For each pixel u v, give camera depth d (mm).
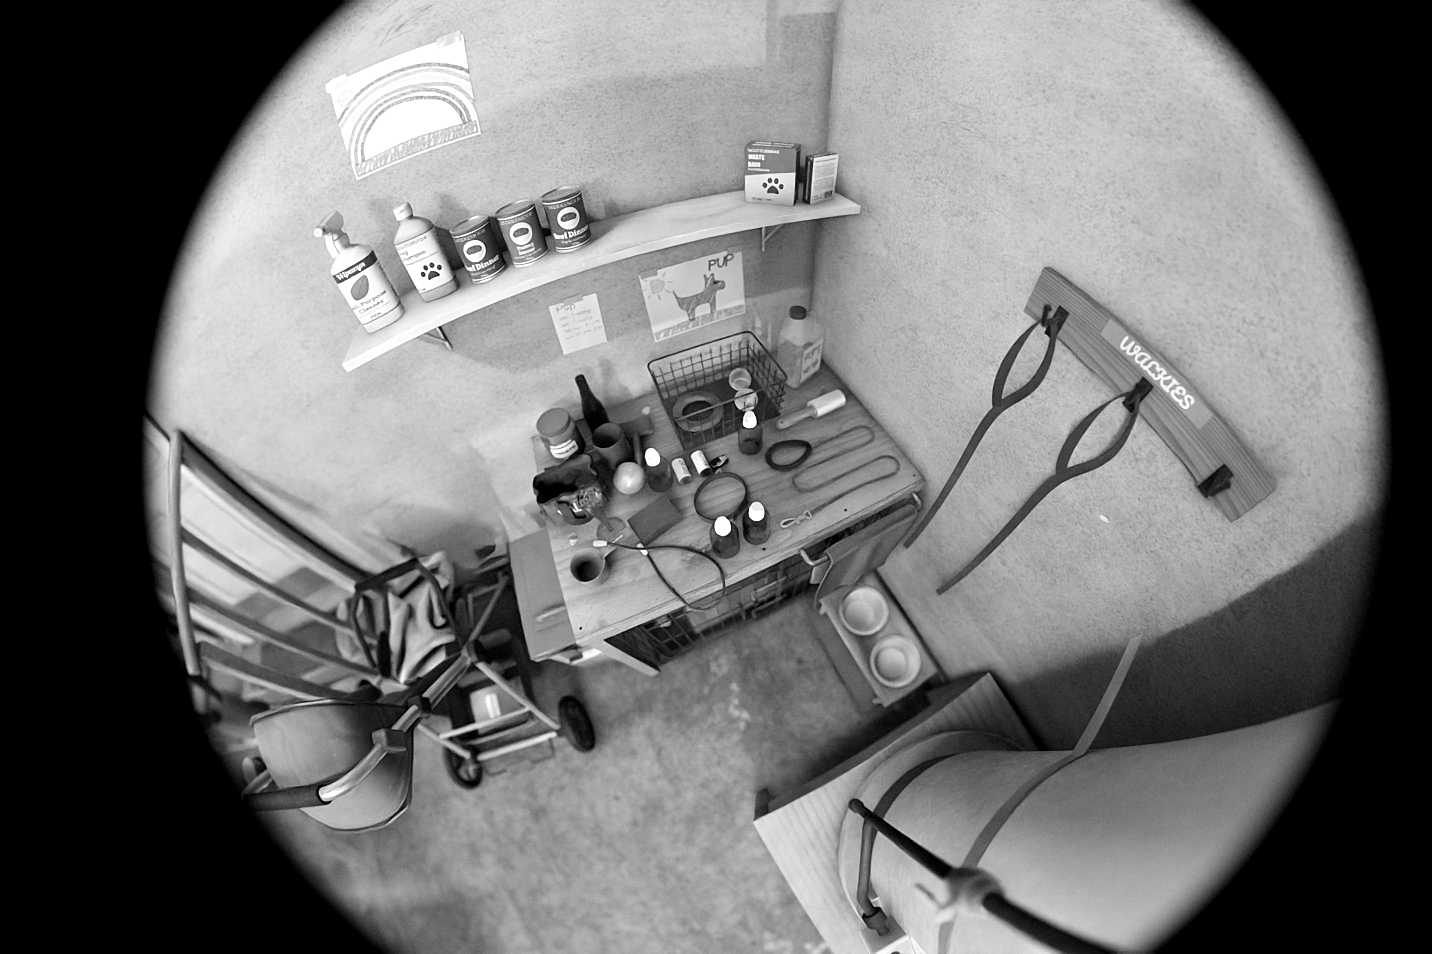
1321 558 224
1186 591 448
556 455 1010
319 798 261
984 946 225
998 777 508
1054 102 373
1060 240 486
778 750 1254
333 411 691
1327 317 173
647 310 1010
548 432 950
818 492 1033
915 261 791
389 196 489
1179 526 447
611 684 1367
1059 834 277
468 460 1047
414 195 519
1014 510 794
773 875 981
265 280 405
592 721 1278
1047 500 701
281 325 485
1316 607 227
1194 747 239
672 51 553
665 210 787
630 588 872
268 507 689
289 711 336
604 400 1163
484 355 856
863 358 1121
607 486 986
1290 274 202
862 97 677
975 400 798
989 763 596
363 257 458
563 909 829
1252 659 328
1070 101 352
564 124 580
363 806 354
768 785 1179
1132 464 507
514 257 635
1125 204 368
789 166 730
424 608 943
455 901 743
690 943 806
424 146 465
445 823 939
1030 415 678
